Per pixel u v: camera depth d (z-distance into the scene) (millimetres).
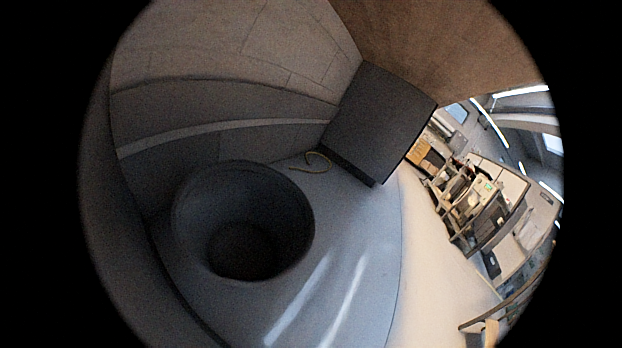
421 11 117
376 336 251
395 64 584
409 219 1018
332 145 1147
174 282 163
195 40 122
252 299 264
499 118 1345
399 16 192
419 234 904
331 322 282
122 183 90
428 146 3271
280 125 644
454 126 3076
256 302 262
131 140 98
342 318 302
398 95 786
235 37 198
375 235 699
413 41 284
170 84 132
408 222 972
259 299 273
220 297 220
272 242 441
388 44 414
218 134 379
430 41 220
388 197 1150
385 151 969
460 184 1928
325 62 558
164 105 147
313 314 292
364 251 581
